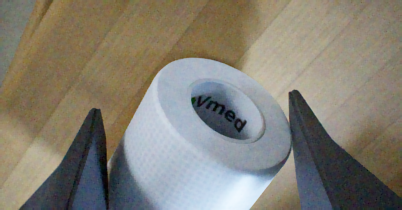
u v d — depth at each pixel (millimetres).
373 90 209
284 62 203
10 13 1149
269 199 244
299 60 202
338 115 217
